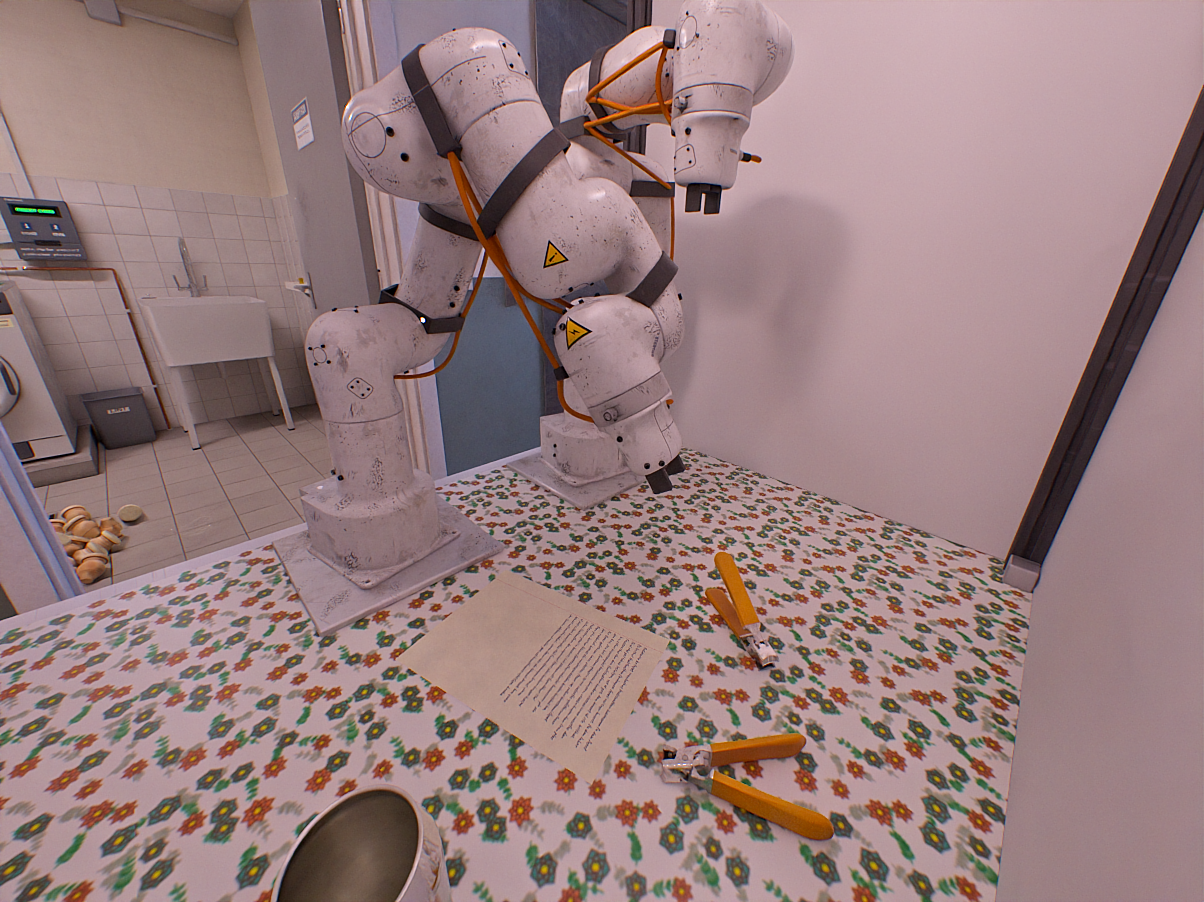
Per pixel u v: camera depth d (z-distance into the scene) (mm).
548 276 362
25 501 960
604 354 372
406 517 500
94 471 2404
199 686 378
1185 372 280
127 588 487
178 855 273
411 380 1466
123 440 2747
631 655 420
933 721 368
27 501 972
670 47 423
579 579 519
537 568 535
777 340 715
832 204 615
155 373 2945
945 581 535
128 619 443
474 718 359
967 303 541
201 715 355
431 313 532
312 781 313
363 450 472
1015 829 276
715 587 513
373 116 345
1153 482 263
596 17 1674
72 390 2704
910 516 642
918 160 541
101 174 2573
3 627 433
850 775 327
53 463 2289
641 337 386
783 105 628
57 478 2314
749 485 752
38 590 962
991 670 417
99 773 314
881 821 301
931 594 513
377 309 479
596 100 514
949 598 507
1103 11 421
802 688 393
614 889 264
